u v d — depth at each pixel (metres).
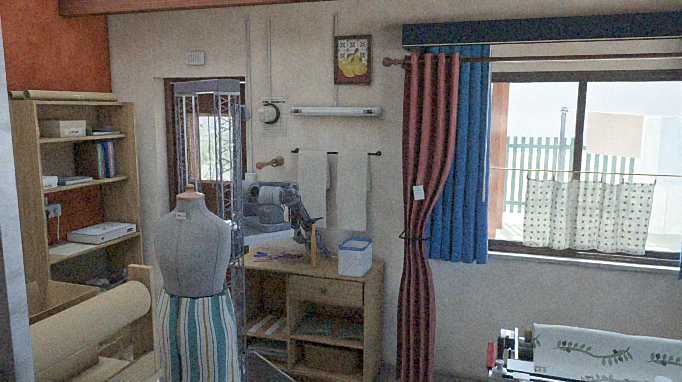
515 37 2.963
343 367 3.444
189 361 2.161
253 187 3.131
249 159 3.846
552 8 3.057
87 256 3.990
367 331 3.287
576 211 3.152
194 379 2.174
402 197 3.515
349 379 3.376
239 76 3.842
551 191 3.188
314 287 3.315
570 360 1.946
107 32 4.075
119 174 4.025
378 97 3.467
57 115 3.659
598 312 3.222
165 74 3.970
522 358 2.074
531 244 3.251
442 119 3.062
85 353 1.916
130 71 4.068
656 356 1.917
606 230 3.099
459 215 3.231
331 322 3.635
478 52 3.061
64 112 3.714
